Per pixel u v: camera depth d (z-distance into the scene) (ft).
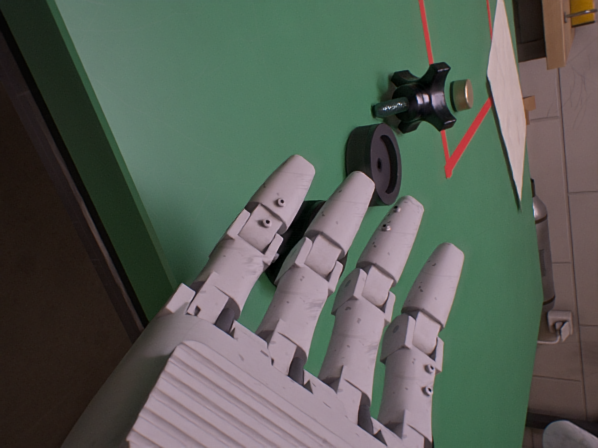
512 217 2.539
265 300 0.729
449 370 1.502
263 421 0.250
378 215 1.093
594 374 6.027
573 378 6.178
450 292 0.536
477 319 1.827
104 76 0.510
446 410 1.460
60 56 0.492
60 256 3.271
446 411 1.460
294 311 0.417
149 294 0.611
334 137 0.932
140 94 0.548
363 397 0.408
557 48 3.472
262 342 0.372
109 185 0.549
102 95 0.507
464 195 1.736
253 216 0.462
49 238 3.212
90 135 0.525
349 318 0.461
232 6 0.690
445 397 1.457
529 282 2.944
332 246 0.498
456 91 1.606
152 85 0.563
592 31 4.560
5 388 2.956
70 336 3.310
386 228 0.538
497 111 2.287
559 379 6.272
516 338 2.499
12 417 2.984
